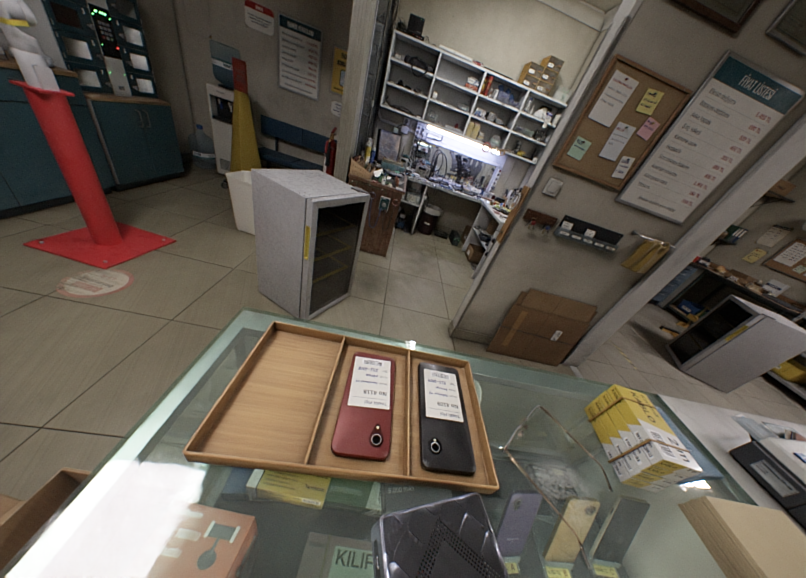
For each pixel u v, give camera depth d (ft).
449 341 6.435
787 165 4.141
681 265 5.242
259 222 4.740
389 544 0.720
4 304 3.946
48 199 5.779
